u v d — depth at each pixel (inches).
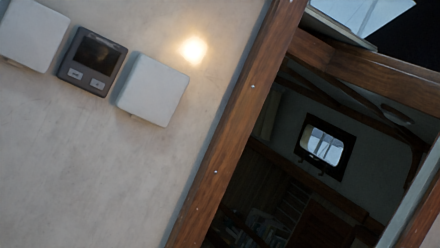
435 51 110.43
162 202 64.75
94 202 62.33
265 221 160.86
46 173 60.12
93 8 58.31
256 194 185.52
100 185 62.17
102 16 58.75
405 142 124.15
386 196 126.12
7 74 56.97
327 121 147.24
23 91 57.78
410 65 86.23
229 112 63.73
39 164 59.71
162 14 60.60
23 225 60.42
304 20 99.48
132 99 60.12
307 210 145.11
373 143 132.76
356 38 94.30
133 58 60.58
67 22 56.57
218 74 63.81
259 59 63.18
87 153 61.05
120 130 61.67
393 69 87.78
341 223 135.04
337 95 133.83
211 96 64.06
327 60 99.65
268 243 156.04
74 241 62.49
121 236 64.04
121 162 62.39
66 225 61.87
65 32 56.79
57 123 59.47
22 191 59.70
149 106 60.82
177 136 63.76
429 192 74.34
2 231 59.84
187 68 62.60
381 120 129.01
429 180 75.76
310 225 142.42
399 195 123.23
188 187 65.35
